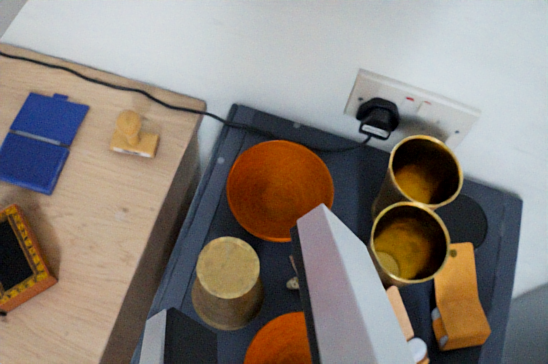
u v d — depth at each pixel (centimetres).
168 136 68.4
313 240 7.5
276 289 58.1
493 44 45.6
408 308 58.2
